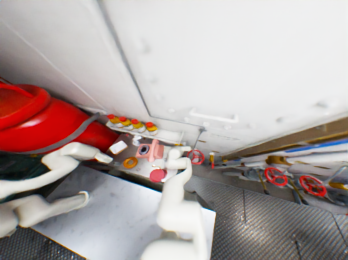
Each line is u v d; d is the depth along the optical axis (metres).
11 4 0.232
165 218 0.293
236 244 1.026
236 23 0.156
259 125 0.374
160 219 0.296
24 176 1.092
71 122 0.553
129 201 0.709
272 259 0.967
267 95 0.254
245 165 0.796
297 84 0.213
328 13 0.128
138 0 0.159
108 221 0.644
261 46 0.173
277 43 0.164
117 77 0.364
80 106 0.708
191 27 0.173
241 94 0.270
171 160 0.547
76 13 0.217
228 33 0.168
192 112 0.356
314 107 0.252
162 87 0.320
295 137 0.376
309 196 1.283
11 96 0.437
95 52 0.293
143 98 0.430
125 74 0.341
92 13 0.210
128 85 0.389
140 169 0.736
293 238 1.059
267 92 0.247
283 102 0.261
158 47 0.215
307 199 1.264
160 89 0.330
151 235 0.606
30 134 0.442
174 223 0.286
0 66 0.499
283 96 0.246
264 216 1.163
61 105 0.540
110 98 0.517
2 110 0.381
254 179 0.885
